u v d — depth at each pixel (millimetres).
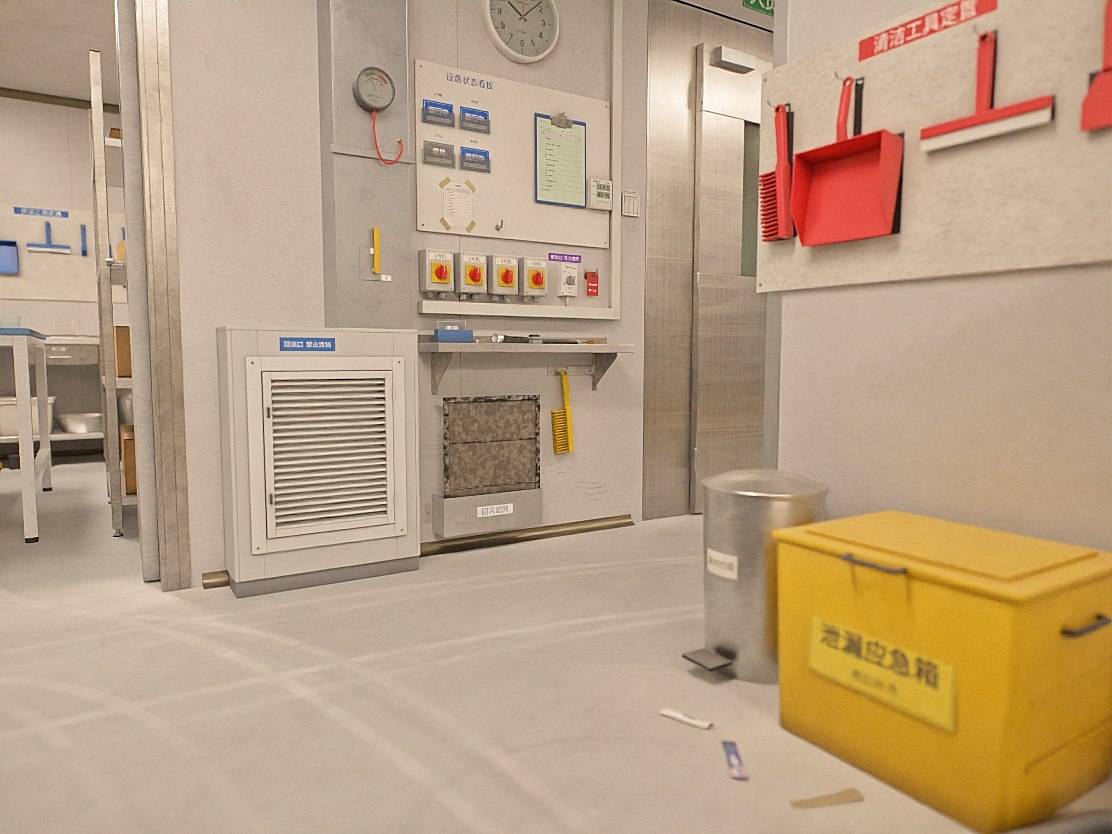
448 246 2623
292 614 2034
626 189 3009
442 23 2553
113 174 3236
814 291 1797
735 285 3314
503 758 1311
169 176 2149
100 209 2786
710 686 1597
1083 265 1312
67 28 3943
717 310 3268
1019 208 1385
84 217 5128
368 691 1570
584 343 2951
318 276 2396
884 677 1216
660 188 3106
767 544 1573
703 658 1633
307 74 2333
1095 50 1272
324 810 1160
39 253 5010
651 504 3204
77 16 3802
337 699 1534
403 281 2391
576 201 2861
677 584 2307
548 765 1289
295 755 1319
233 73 2223
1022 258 1385
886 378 1645
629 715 1468
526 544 2790
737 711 1485
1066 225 1320
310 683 1608
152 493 2290
